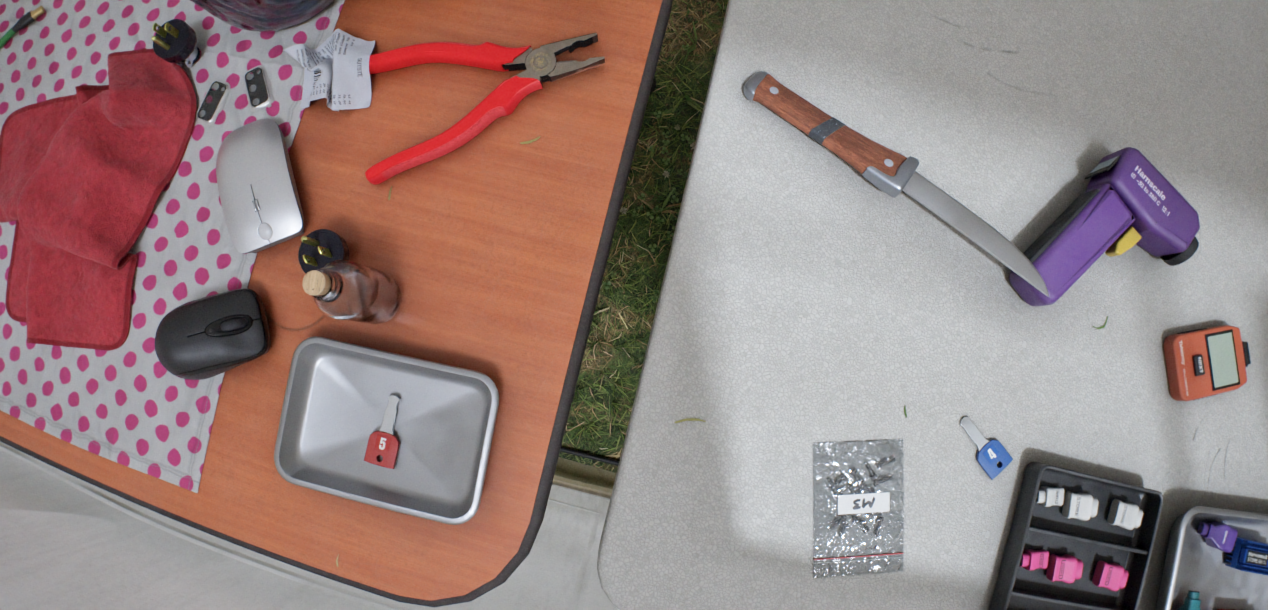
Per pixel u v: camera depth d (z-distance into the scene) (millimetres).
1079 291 455
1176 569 401
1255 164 472
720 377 446
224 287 451
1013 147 470
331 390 438
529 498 433
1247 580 418
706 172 465
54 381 440
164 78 464
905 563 428
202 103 468
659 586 426
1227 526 409
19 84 475
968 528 431
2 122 470
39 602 303
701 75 1256
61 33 482
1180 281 457
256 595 415
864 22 483
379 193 462
